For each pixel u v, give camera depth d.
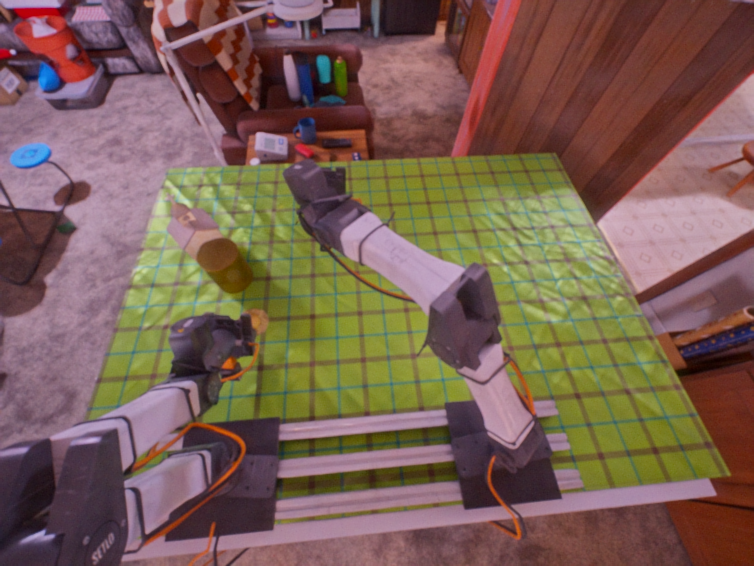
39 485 0.271
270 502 0.580
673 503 1.277
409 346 0.767
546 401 0.683
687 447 0.672
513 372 0.742
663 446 0.672
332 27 3.283
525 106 1.292
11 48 2.588
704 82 1.131
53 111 2.628
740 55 1.049
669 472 0.648
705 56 1.065
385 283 0.851
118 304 1.791
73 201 2.154
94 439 0.270
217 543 0.543
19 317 1.741
